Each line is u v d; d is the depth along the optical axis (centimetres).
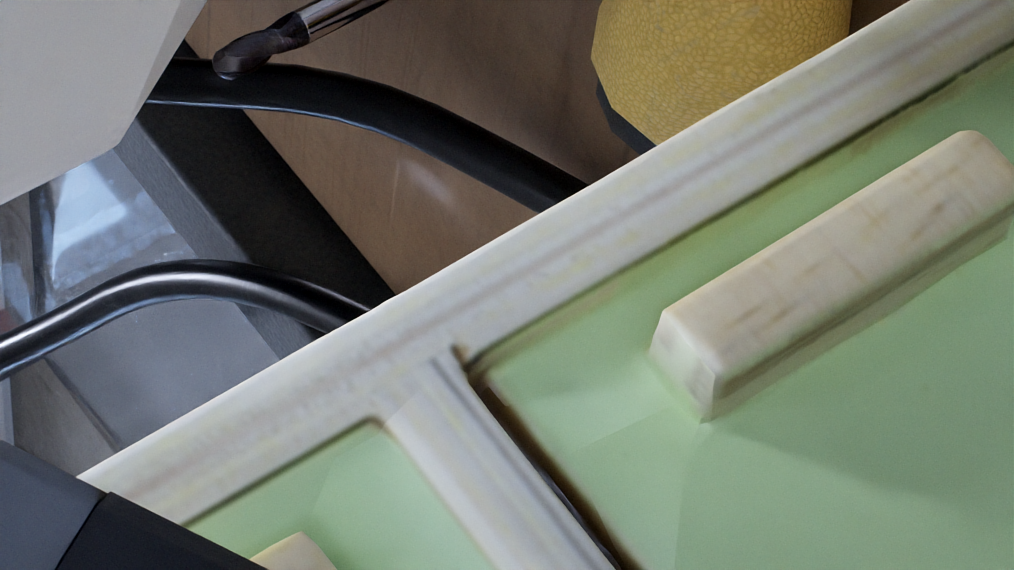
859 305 22.9
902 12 25.1
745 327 22.4
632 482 22.4
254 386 22.0
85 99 41.1
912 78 24.8
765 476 22.6
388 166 53.3
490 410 22.7
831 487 22.6
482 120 48.8
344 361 22.2
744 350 22.3
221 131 58.8
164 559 10.3
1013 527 22.7
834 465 22.8
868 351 23.5
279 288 55.2
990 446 23.1
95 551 10.2
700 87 36.4
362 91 47.6
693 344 22.3
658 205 23.6
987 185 23.6
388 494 21.8
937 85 24.8
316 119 55.1
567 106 45.8
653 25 36.1
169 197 59.1
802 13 35.4
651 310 23.3
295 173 57.6
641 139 38.8
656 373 23.0
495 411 22.7
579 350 23.0
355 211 55.7
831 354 23.4
